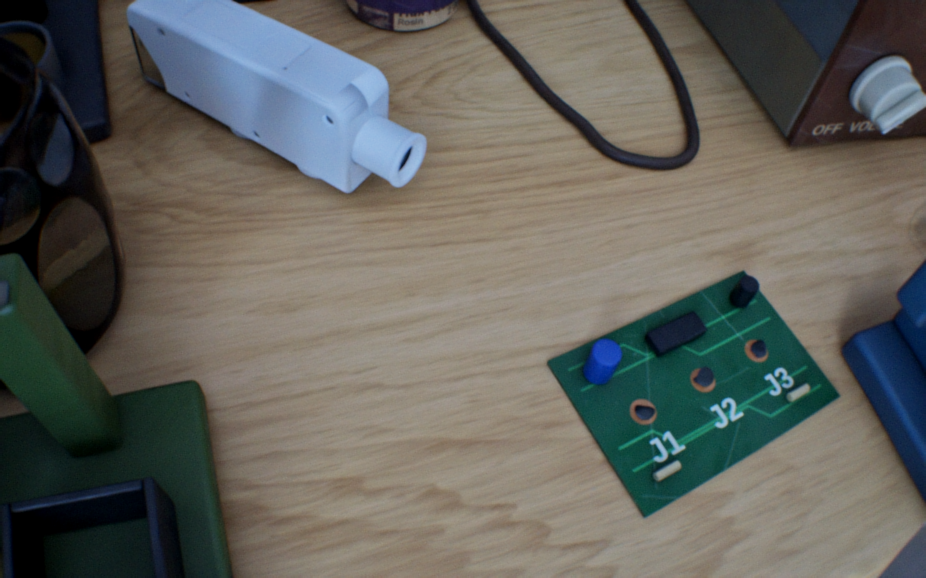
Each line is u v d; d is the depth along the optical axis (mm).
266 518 209
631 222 283
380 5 323
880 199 305
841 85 284
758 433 234
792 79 300
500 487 220
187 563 184
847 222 295
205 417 212
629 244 277
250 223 268
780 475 228
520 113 313
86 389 176
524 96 319
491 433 230
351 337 245
